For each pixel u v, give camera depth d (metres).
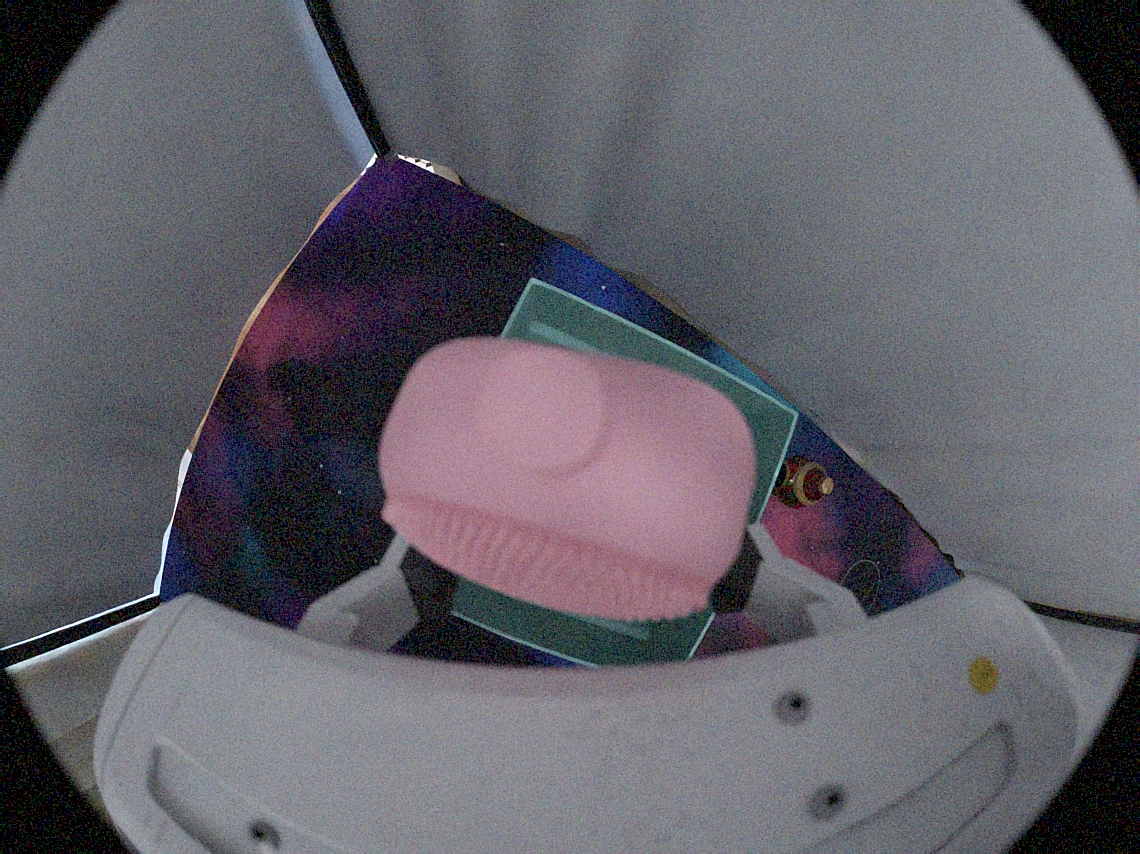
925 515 0.563
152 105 0.118
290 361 0.533
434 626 0.527
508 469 0.050
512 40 0.253
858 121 0.165
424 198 0.565
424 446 0.055
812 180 0.244
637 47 0.216
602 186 0.427
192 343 0.414
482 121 0.390
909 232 0.203
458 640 0.528
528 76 0.293
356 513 0.529
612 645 0.295
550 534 0.052
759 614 0.087
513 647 0.534
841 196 0.232
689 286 0.522
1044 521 0.248
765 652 0.053
